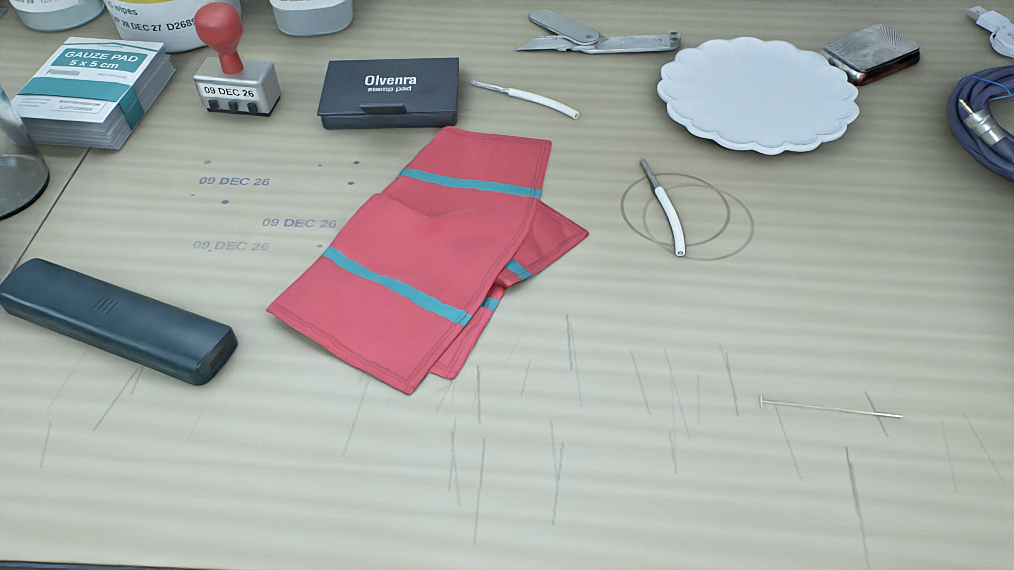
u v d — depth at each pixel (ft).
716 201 1.810
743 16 2.325
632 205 1.809
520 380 1.499
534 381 1.497
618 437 1.413
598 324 1.583
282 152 1.967
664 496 1.337
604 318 1.593
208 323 1.535
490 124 2.021
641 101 2.068
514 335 1.570
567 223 1.771
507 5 2.403
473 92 2.114
